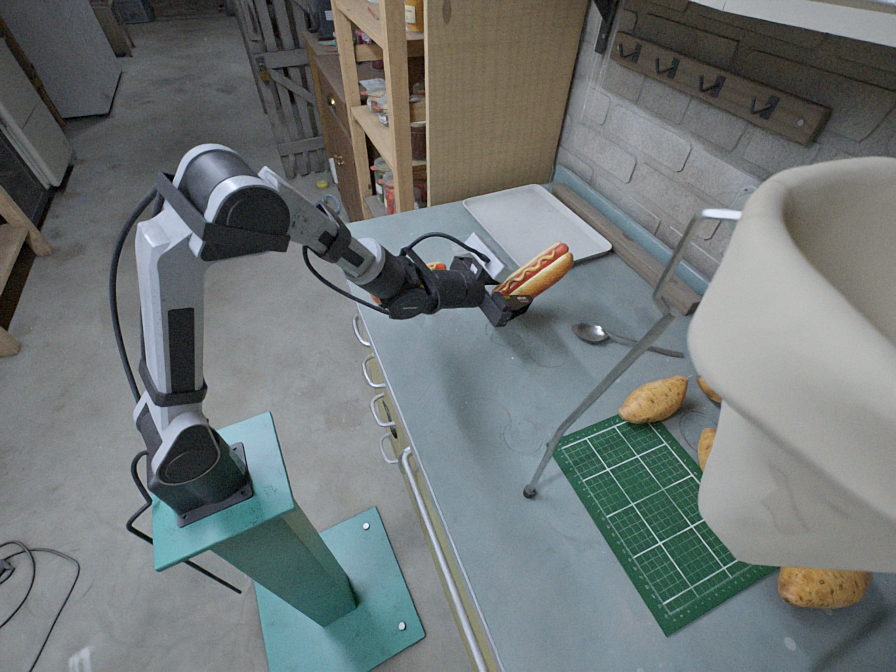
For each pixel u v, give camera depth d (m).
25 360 1.746
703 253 0.766
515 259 0.853
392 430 1.109
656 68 0.675
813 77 0.546
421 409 0.611
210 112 3.571
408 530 1.331
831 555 0.221
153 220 0.344
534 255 0.864
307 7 2.109
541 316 0.747
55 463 1.450
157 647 1.115
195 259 0.341
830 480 0.152
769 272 0.157
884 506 0.142
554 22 0.834
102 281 2.089
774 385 0.154
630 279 0.824
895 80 0.479
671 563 0.477
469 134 0.930
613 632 0.435
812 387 0.141
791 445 0.159
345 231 0.430
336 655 1.103
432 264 0.769
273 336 1.871
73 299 1.997
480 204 0.993
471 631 0.510
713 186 0.712
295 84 2.432
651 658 0.421
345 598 1.055
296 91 2.458
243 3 2.087
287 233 0.360
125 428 1.547
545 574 0.469
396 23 0.893
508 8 0.783
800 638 0.435
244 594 1.202
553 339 0.711
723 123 0.668
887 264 0.240
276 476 0.566
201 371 0.413
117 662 1.092
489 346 0.696
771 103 0.572
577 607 0.449
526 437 0.584
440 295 0.570
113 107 3.590
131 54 4.530
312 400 1.650
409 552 1.288
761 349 0.155
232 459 0.529
